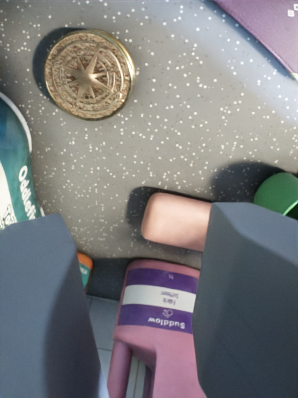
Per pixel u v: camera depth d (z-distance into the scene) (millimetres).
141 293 307
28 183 253
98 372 65
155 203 250
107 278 402
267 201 214
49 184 281
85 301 54
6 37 178
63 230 57
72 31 174
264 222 60
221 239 68
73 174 267
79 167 260
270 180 220
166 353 255
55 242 51
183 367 248
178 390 229
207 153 232
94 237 334
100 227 319
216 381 73
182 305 301
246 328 56
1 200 203
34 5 161
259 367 53
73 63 176
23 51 186
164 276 326
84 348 50
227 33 164
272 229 56
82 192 283
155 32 170
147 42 175
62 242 51
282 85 182
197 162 240
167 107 208
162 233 271
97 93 189
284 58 157
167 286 316
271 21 143
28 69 196
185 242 277
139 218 300
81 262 347
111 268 380
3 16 166
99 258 366
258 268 50
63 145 244
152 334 269
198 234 267
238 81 186
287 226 57
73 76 182
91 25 170
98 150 244
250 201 263
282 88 183
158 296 304
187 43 172
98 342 395
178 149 233
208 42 170
